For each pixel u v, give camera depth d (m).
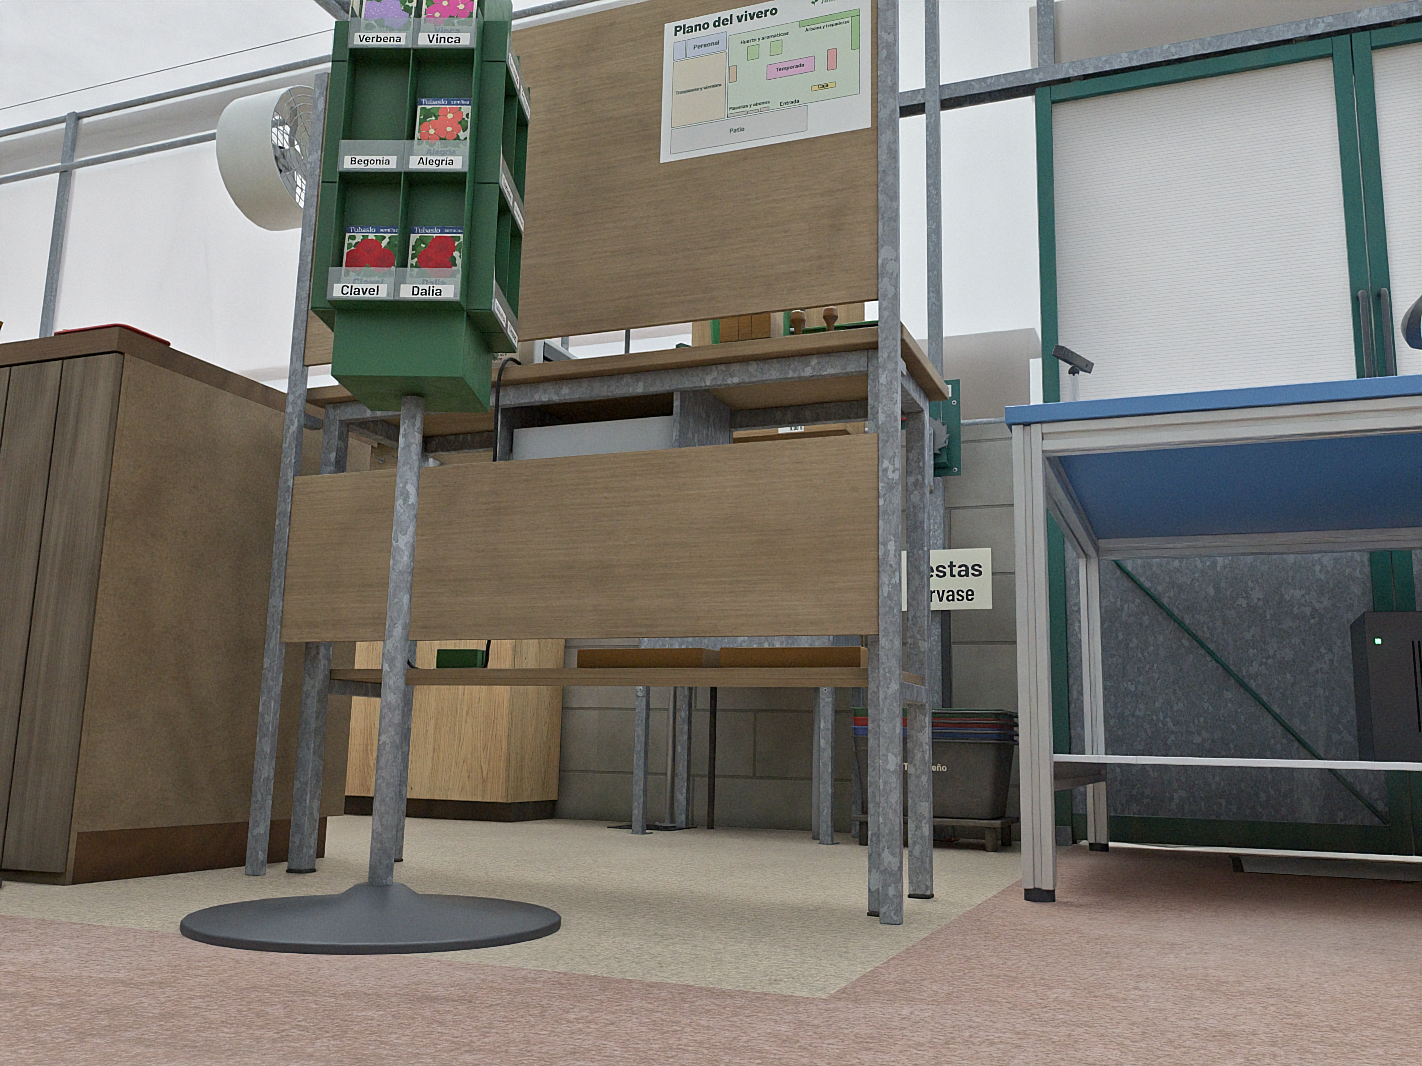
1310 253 3.363
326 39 4.989
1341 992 1.272
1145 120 3.599
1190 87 3.566
